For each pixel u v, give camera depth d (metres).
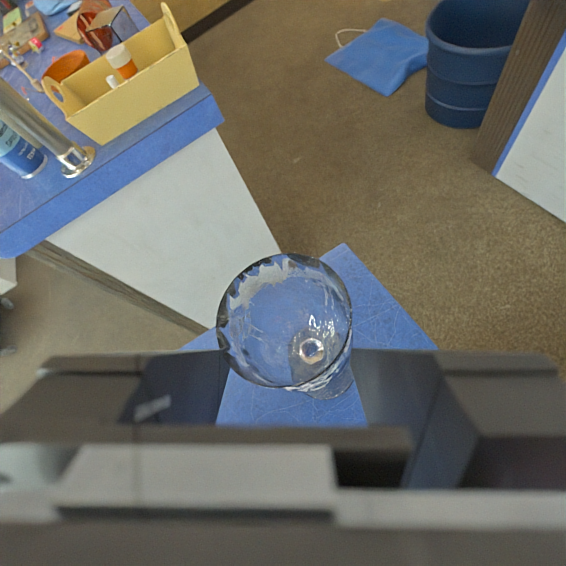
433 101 1.429
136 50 0.581
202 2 2.569
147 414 0.066
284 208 1.563
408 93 1.662
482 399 0.057
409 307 1.164
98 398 0.059
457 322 1.092
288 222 1.515
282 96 1.984
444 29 1.395
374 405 0.112
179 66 0.508
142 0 2.383
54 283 1.835
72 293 1.750
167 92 0.534
